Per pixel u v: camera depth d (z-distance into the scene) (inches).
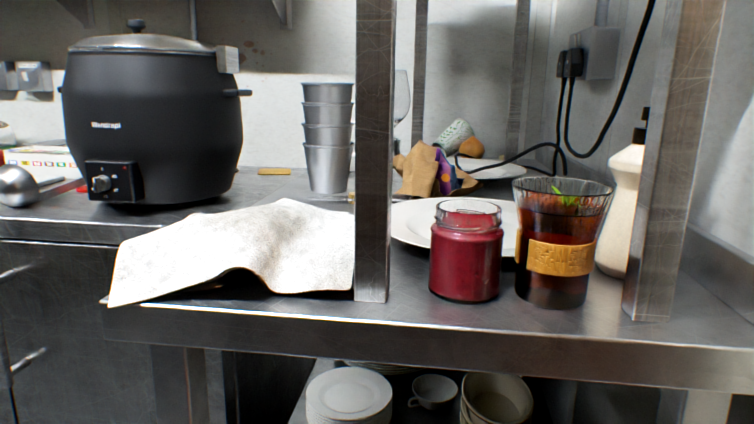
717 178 20.05
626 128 30.03
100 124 33.47
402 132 55.50
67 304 35.64
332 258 17.76
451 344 15.88
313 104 32.92
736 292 17.18
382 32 15.15
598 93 35.67
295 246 18.85
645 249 15.73
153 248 18.00
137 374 36.35
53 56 58.54
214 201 40.28
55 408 38.10
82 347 36.39
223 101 37.09
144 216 35.40
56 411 38.16
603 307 17.36
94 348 36.28
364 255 16.99
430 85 53.88
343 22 53.44
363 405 36.77
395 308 16.99
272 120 57.06
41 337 36.64
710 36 14.05
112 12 56.38
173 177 35.63
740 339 15.29
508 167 43.03
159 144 34.17
